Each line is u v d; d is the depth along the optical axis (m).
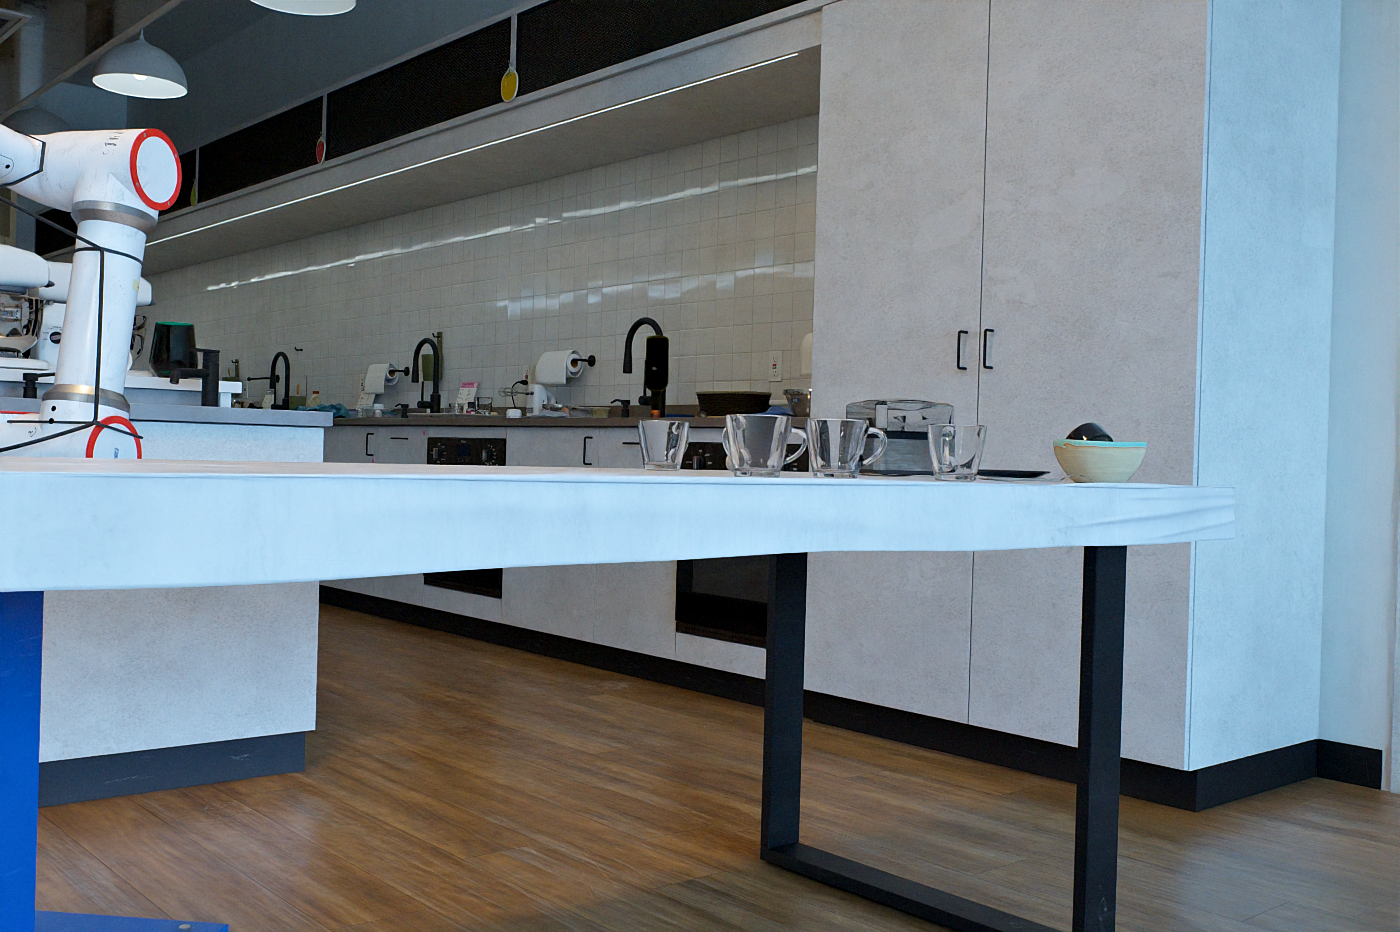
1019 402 3.392
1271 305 3.248
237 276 8.998
